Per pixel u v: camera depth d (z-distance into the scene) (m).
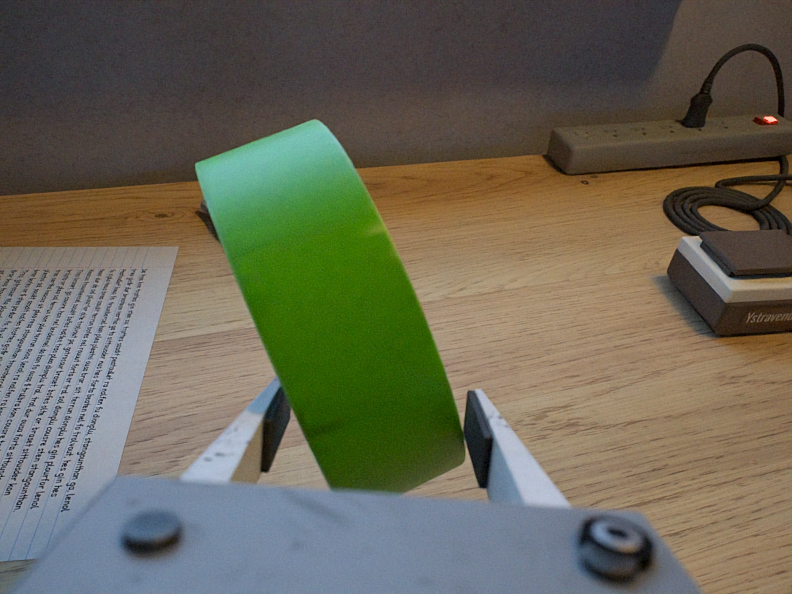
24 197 0.545
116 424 0.364
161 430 0.364
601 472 0.367
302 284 0.139
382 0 0.582
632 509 0.349
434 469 0.167
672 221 0.607
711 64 0.750
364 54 0.608
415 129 0.676
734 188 0.678
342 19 0.581
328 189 0.148
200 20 0.543
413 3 0.593
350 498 0.078
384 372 0.142
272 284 0.138
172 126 0.592
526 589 0.064
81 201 0.548
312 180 0.150
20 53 0.515
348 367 0.140
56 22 0.510
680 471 0.372
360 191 0.147
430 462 0.162
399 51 0.617
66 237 0.504
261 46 0.573
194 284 0.471
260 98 0.602
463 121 0.689
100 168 0.594
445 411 0.151
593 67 0.700
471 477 0.357
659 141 0.673
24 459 0.341
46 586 0.058
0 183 0.574
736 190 0.659
